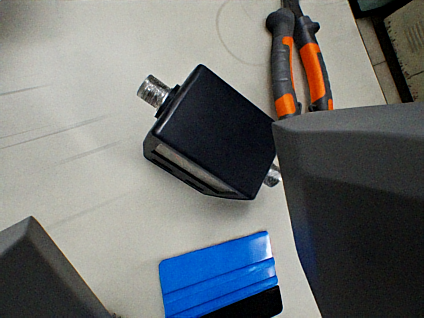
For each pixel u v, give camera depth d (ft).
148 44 0.669
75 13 0.607
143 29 0.669
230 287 0.661
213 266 0.651
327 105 0.773
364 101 0.989
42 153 0.543
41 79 0.561
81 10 0.613
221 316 0.637
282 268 0.744
